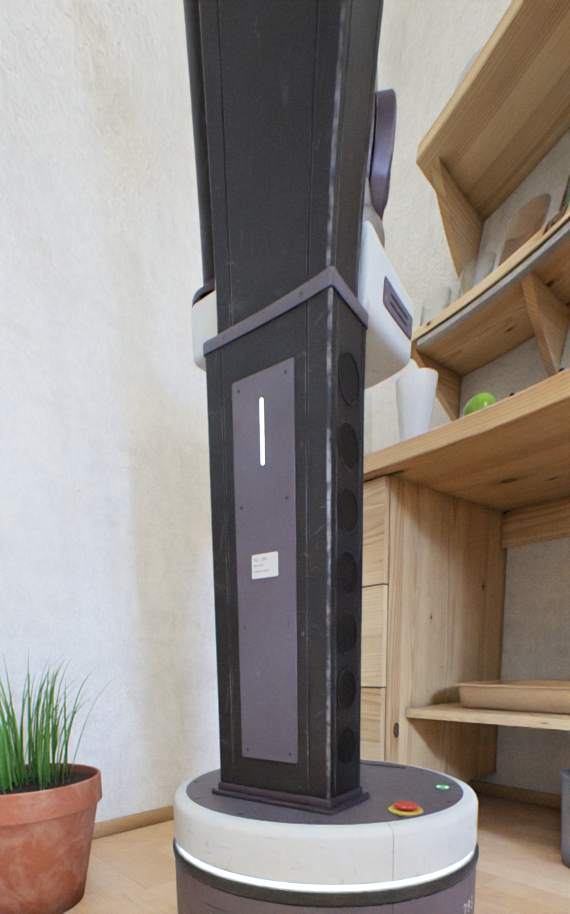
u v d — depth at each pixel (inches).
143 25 52.92
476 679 62.44
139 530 55.21
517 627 63.93
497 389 62.67
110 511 53.04
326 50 25.85
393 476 48.84
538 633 62.19
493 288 52.02
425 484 51.36
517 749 65.73
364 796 32.37
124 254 51.80
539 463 46.67
